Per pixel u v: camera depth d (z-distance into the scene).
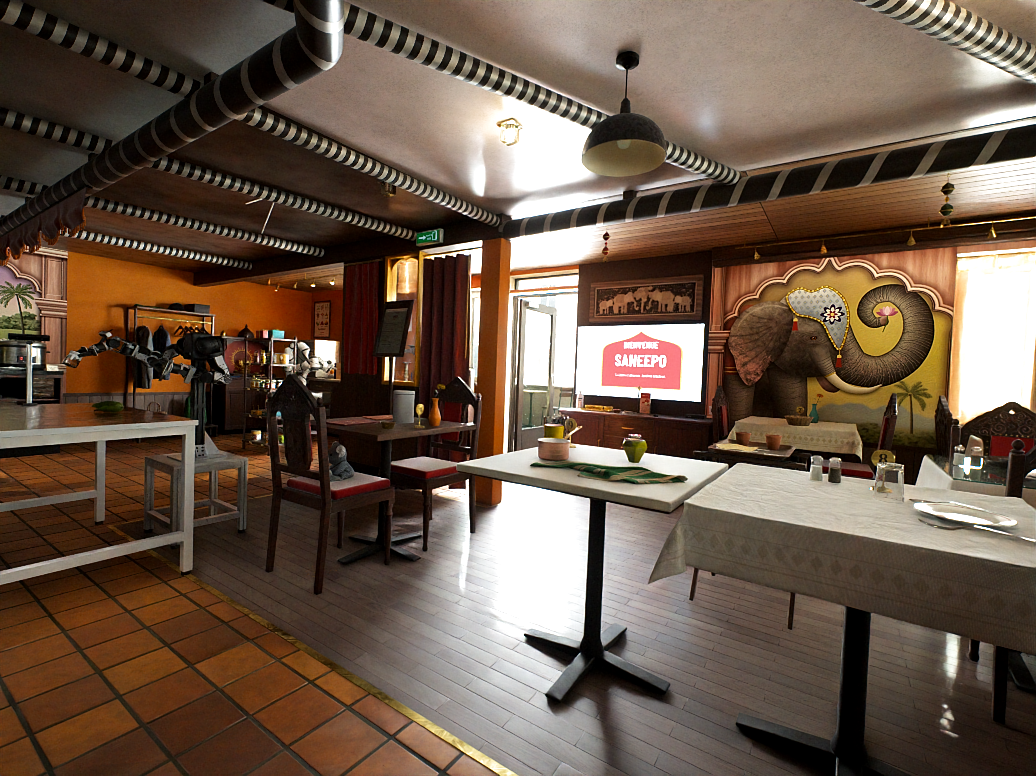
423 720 1.475
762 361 4.391
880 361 3.903
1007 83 1.942
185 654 1.762
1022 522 1.208
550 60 1.907
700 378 4.642
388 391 4.352
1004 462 2.038
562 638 1.902
